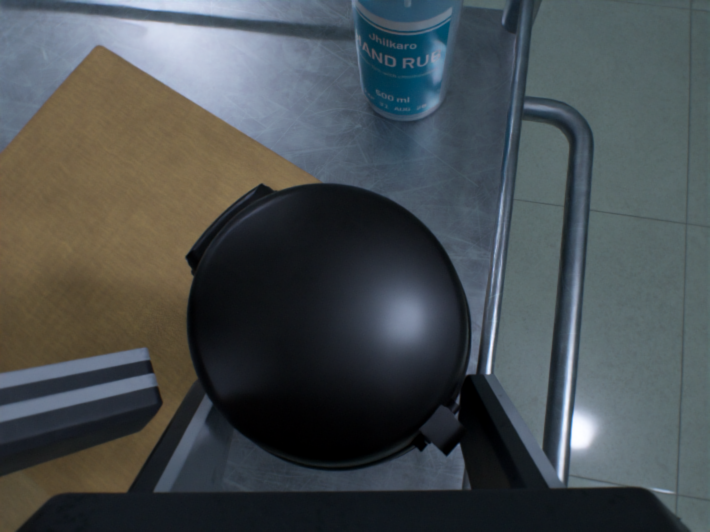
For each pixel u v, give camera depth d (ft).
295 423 0.342
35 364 1.190
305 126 1.311
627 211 4.106
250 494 0.261
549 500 0.259
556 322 1.304
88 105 1.350
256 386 0.340
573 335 1.274
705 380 3.761
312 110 1.320
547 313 3.953
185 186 1.276
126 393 0.380
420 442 0.383
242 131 1.318
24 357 1.196
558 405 1.238
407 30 0.968
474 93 1.304
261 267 0.345
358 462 0.362
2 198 1.300
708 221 4.046
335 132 1.301
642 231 4.060
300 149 1.296
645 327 3.882
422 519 0.247
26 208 1.289
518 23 1.189
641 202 4.117
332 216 0.356
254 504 0.255
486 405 0.417
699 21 4.479
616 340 3.872
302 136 1.304
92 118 1.340
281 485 1.107
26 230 1.274
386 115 1.304
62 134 1.334
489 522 0.246
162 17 1.420
